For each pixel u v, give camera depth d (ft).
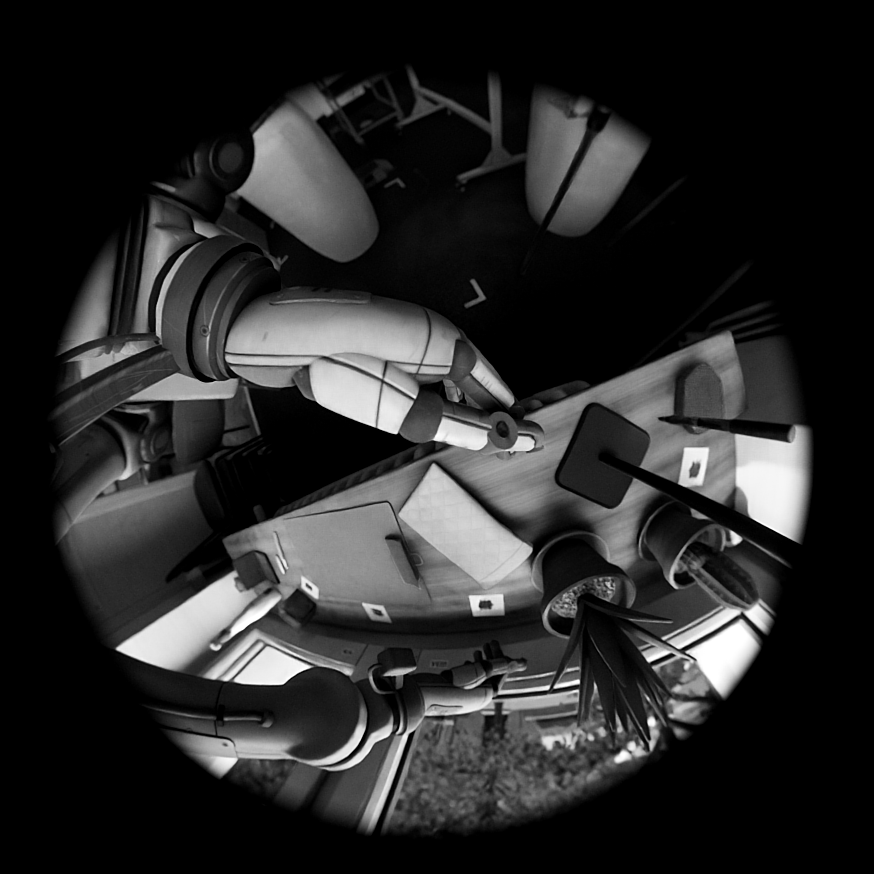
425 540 1.022
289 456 4.879
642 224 1.674
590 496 0.743
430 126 2.028
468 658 0.863
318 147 1.058
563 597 0.608
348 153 2.680
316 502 1.195
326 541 1.228
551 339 2.852
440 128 2.012
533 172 1.426
